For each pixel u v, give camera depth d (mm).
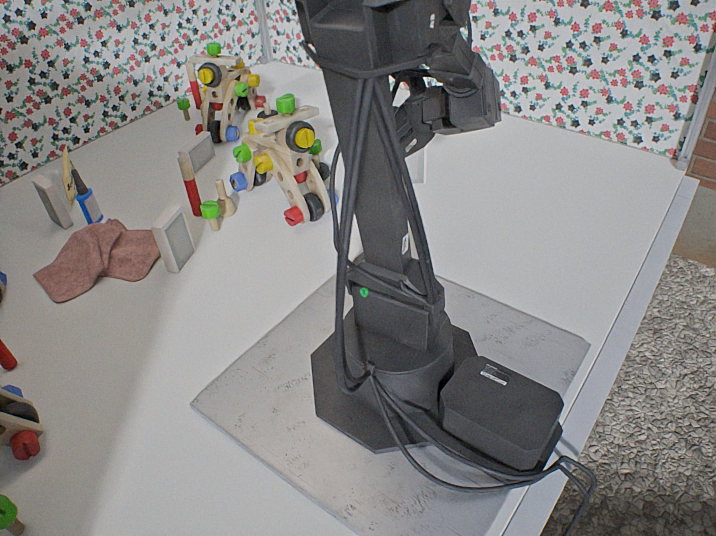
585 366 640
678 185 939
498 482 521
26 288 811
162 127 1241
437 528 489
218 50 1059
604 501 1217
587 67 1018
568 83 1061
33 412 586
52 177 1089
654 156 1021
